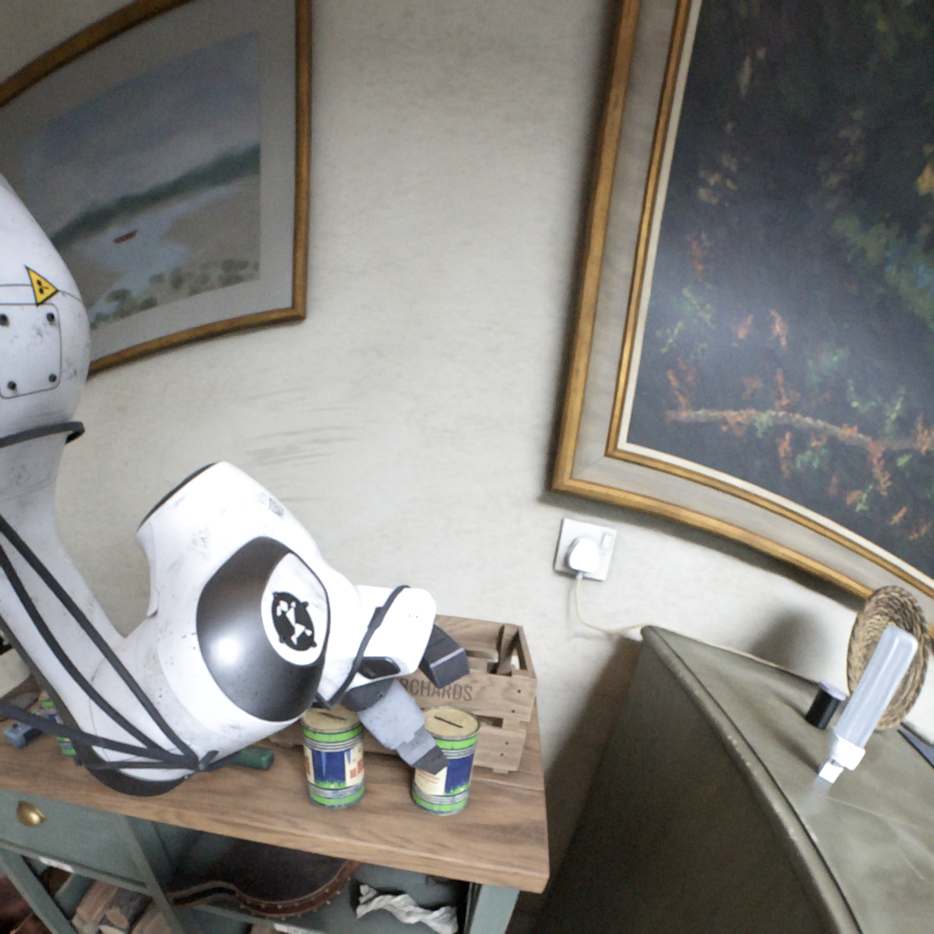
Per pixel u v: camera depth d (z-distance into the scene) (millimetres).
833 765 291
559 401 433
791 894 247
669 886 443
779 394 318
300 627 203
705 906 362
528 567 618
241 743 225
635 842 561
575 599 614
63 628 196
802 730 375
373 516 602
